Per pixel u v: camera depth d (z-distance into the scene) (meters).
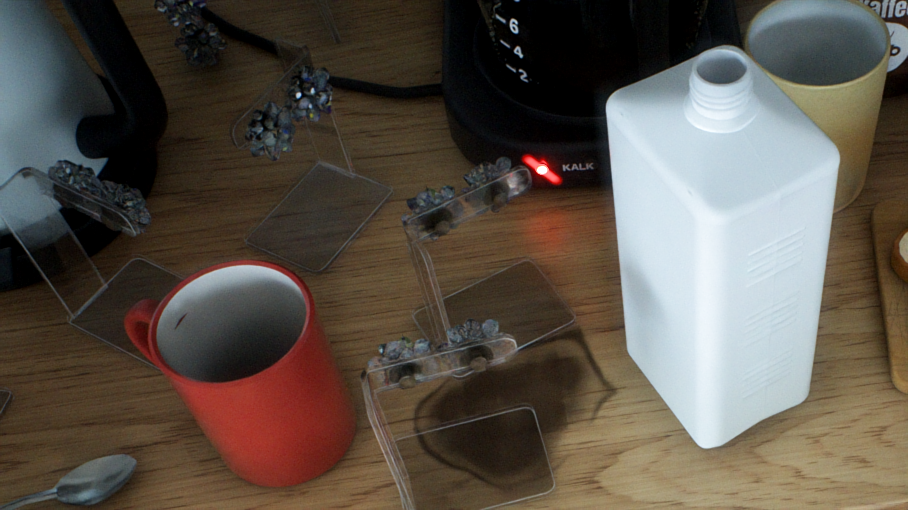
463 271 0.714
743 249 0.514
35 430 0.665
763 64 0.702
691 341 0.572
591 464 0.641
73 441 0.660
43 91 0.669
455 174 0.755
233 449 0.606
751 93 0.498
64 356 0.691
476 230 0.730
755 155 0.499
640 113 0.516
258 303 0.619
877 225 0.710
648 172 0.517
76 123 0.695
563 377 0.671
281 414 0.585
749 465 0.638
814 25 0.692
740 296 0.540
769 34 0.687
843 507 0.623
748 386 0.605
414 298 0.704
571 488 0.634
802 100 0.645
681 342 0.585
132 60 0.641
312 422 0.605
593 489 0.633
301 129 0.781
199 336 0.614
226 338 0.630
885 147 0.755
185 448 0.655
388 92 0.785
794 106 0.518
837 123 0.659
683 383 0.613
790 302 0.566
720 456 0.641
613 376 0.671
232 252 0.728
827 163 0.503
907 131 0.762
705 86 0.487
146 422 0.665
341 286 0.711
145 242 0.734
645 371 0.662
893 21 0.722
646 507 0.627
